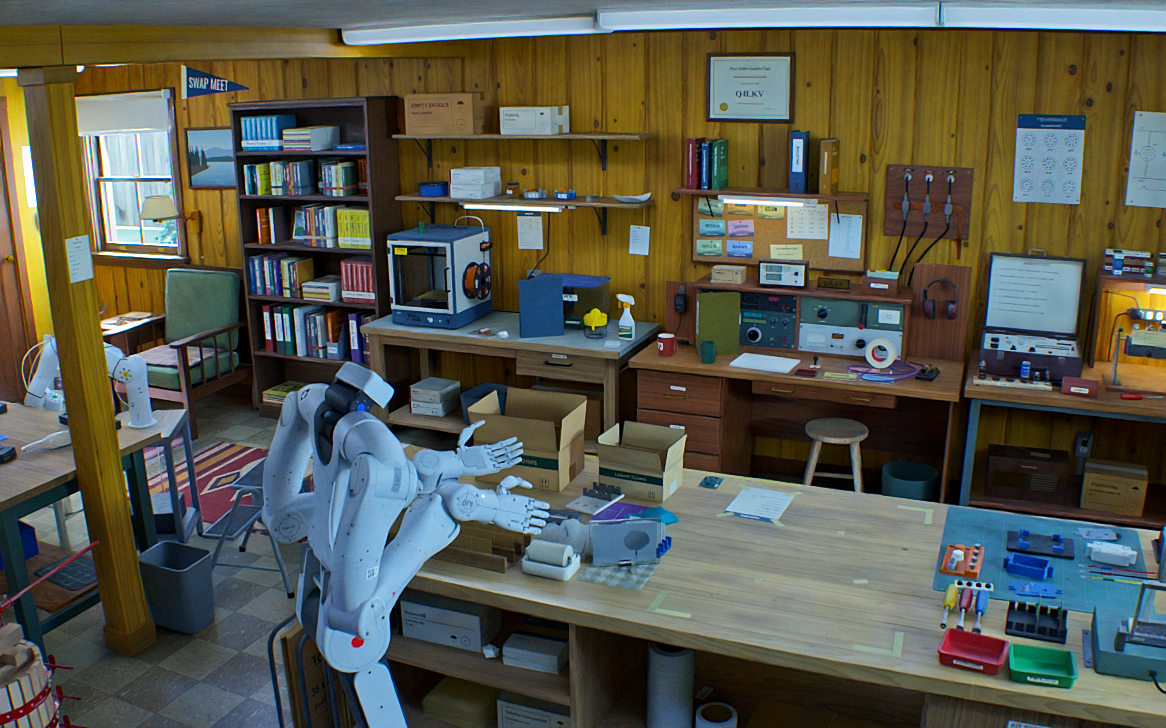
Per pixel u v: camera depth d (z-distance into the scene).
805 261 4.748
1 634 2.590
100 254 6.958
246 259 6.083
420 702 2.792
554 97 5.296
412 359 6.127
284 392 6.278
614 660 2.612
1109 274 4.247
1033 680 1.885
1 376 6.568
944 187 4.586
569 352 4.961
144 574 3.797
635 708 2.620
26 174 6.574
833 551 2.491
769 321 4.817
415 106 5.375
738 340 4.796
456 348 5.290
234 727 3.250
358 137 5.824
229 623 3.912
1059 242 4.444
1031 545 2.446
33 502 3.454
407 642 2.643
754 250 5.059
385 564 1.962
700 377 4.645
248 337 6.462
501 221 5.626
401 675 2.774
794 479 5.242
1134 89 4.134
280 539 2.274
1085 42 4.169
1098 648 1.909
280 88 6.011
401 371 6.032
